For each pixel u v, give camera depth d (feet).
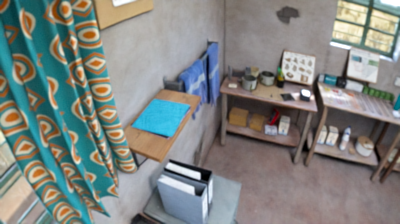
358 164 6.999
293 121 8.645
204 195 3.103
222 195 4.146
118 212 3.123
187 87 4.095
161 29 3.580
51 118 1.486
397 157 5.184
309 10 6.087
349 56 5.922
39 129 1.374
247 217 6.039
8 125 1.182
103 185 2.321
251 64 8.220
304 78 7.033
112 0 2.205
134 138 2.804
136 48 2.998
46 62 1.451
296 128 8.288
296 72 7.126
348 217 5.332
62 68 1.490
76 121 1.817
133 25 2.815
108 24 2.243
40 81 1.264
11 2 0.928
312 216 5.684
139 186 3.700
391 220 4.713
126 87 2.939
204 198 3.138
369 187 6.009
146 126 2.993
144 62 3.276
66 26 1.461
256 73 7.724
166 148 2.618
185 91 4.513
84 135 1.910
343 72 6.522
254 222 5.870
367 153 6.367
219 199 4.074
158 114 3.225
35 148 1.359
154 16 3.282
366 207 5.416
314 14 6.069
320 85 6.660
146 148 2.633
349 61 5.954
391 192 5.543
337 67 6.559
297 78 7.152
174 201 3.412
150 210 3.923
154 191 4.335
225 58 8.606
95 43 1.797
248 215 6.092
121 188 3.147
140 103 3.375
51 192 1.642
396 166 5.724
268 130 8.052
